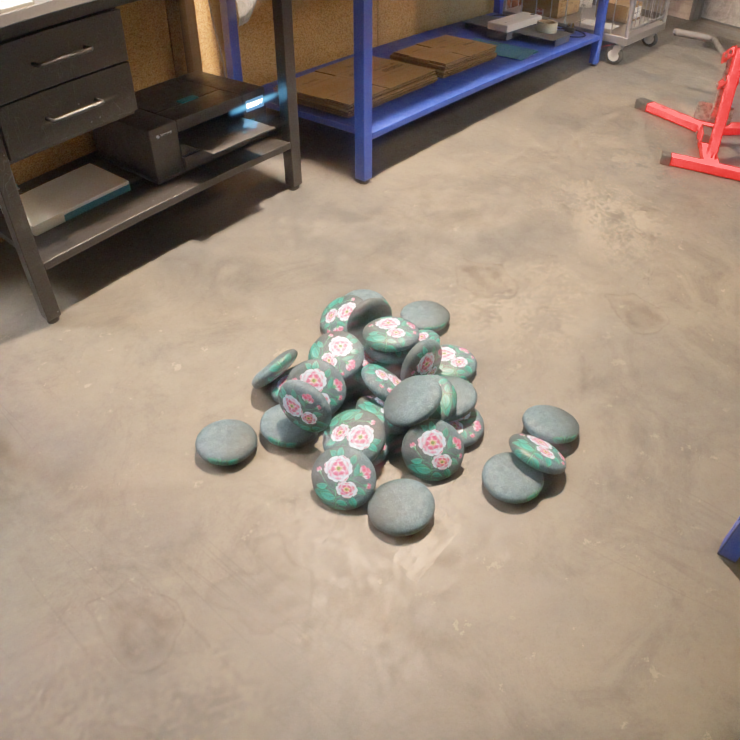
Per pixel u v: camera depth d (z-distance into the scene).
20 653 0.914
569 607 0.993
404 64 2.363
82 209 1.602
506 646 0.947
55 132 1.309
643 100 2.647
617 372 1.405
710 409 1.318
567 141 2.361
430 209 1.940
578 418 1.302
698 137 2.390
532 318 1.546
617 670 0.910
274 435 1.227
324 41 2.525
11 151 1.246
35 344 1.474
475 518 1.125
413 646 0.949
